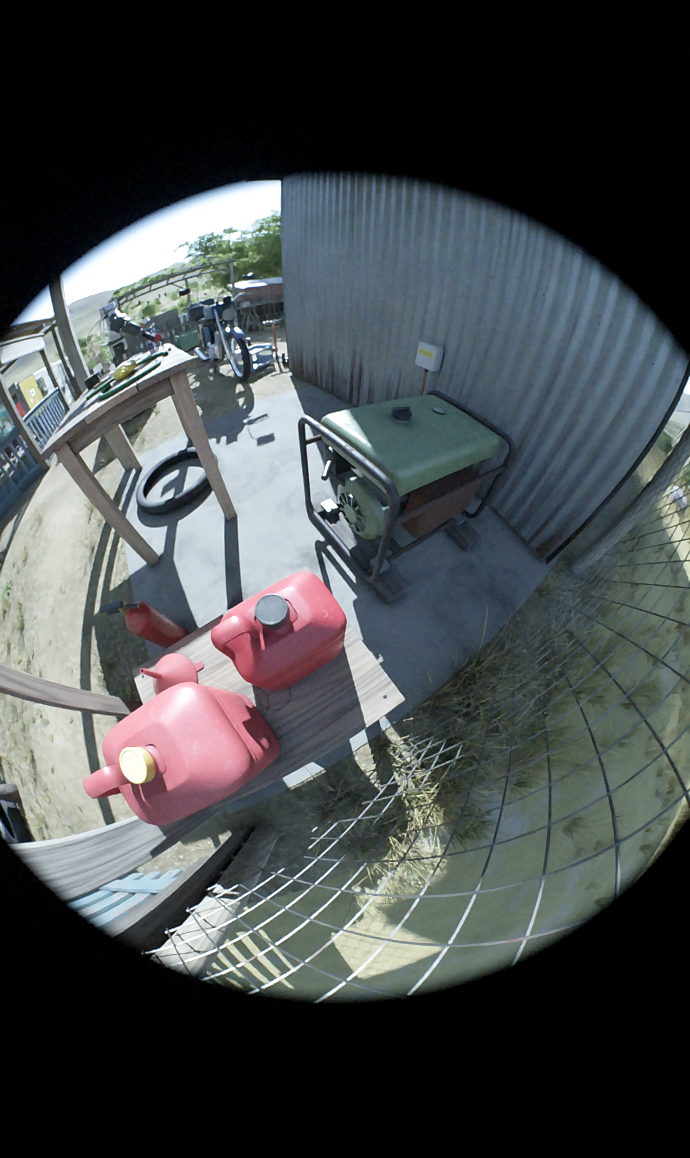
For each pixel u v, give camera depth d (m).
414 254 0.447
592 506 0.703
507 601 1.011
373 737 0.786
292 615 0.391
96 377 0.602
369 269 0.667
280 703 0.510
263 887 0.479
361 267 0.676
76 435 0.429
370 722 0.497
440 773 0.667
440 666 0.894
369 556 1.020
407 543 1.125
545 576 1.077
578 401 0.513
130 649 0.883
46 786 0.451
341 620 0.418
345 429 0.658
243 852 0.402
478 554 1.113
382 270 0.637
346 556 1.001
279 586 0.427
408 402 0.762
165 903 0.136
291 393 1.815
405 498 0.814
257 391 1.876
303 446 0.810
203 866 0.337
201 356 2.127
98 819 0.481
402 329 0.902
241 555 1.085
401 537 1.139
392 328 0.938
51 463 1.780
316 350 1.534
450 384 0.961
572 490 0.758
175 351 0.607
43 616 0.905
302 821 0.643
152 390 0.513
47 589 0.985
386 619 0.973
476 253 0.279
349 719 0.499
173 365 0.464
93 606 0.958
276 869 0.533
